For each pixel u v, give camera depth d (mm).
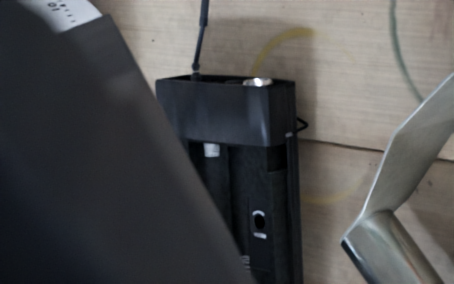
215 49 527
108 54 81
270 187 484
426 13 445
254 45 510
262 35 505
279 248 489
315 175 498
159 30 550
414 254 437
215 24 524
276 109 478
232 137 489
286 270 493
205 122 498
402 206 469
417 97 454
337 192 491
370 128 473
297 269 494
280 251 490
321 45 483
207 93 495
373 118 471
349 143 482
